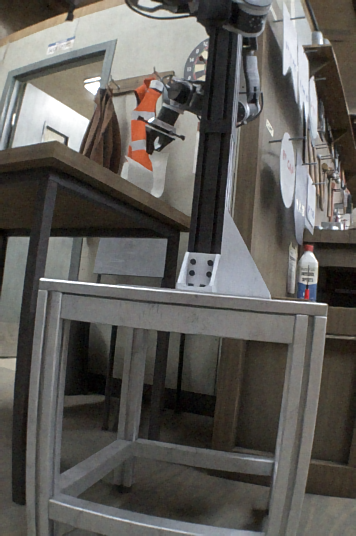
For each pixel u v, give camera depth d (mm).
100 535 738
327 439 1094
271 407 1170
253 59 1050
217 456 944
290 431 536
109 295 608
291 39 1418
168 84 1270
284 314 618
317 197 2551
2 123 2884
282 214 1590
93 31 2629
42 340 623
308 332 554
